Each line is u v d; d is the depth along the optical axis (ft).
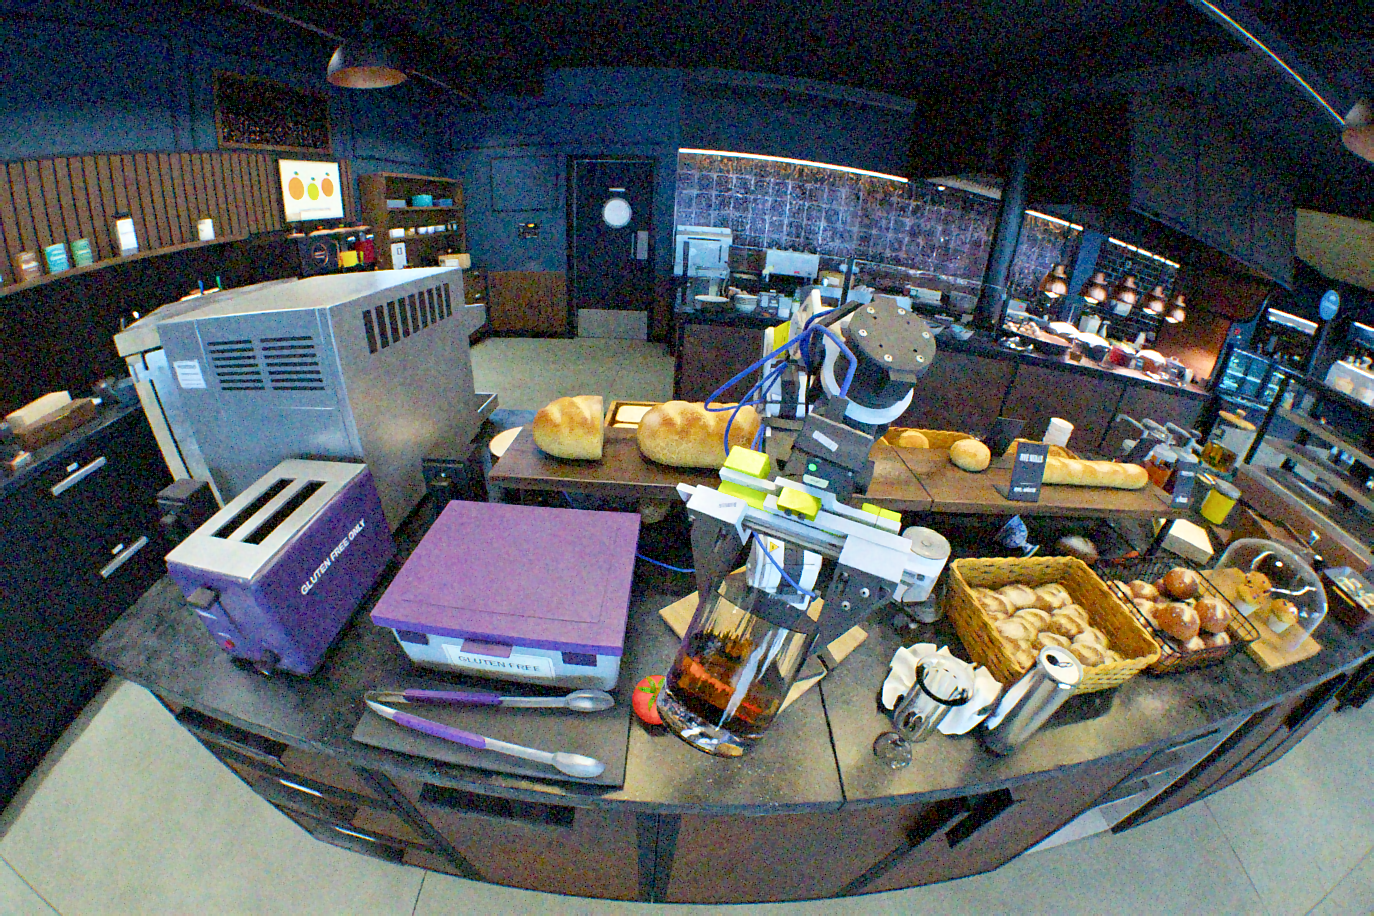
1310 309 12.187
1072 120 7.517
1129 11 4.303
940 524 2.951
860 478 1.079
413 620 1.545
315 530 1.636
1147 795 2.581
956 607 2.093
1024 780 1.435
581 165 14.722
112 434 3.633
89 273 3.924
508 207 15.206
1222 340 9.026
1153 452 3.237
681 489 1.207
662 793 1.418
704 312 8.836
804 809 1.422
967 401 9.615
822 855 2.062
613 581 1.834
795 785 1.454
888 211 15.023
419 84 11.581
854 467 0.826
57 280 3.382
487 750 1.453
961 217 14.887
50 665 2.612
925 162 12.863
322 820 2.333
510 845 2.071
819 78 12.437
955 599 2.111
